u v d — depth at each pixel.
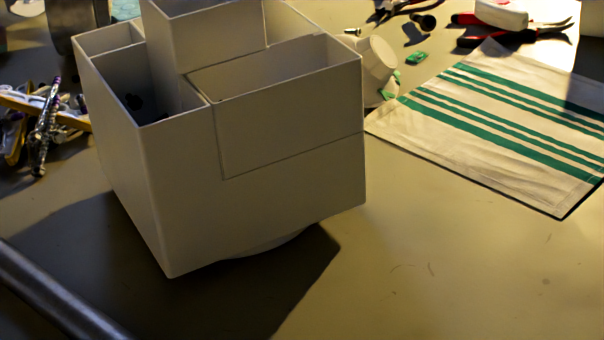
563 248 0.588
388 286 0.568
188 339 0.538
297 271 0.587
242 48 0.566
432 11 0.929
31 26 0.971
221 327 0.546
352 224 0.626
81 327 0.519
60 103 0.760
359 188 0.613
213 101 0.573
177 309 0.562
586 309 0.537
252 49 0.571
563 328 0.524
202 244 0.566
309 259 0.596
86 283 0.589
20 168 0.718
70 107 0.788
